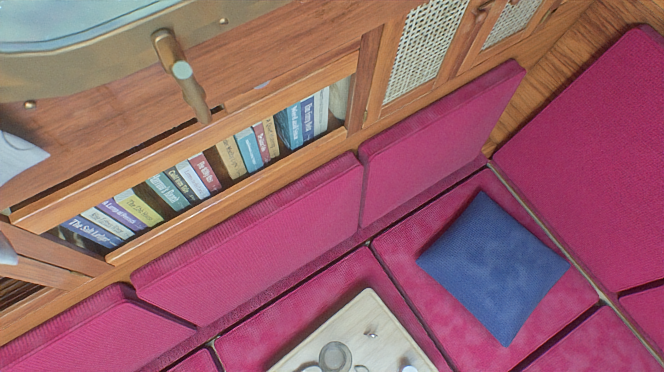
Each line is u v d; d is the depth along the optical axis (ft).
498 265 3.935
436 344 4.185
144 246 2.515
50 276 2.194
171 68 0.800
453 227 4.245
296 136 2.663
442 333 4.071
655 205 3.512
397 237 4.430
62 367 2.781
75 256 2.166
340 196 3.235
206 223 2.774
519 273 3.911
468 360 3.974
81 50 0.699
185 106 1.060
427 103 3.280
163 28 0.753
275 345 3.960
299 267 4.194
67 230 2.285
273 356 3.918
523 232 4.131
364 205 3.851
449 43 2.641
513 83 3.487
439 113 3.260
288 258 3.616
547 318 4.140
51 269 2.140
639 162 3.482
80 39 0.691
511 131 4.640
